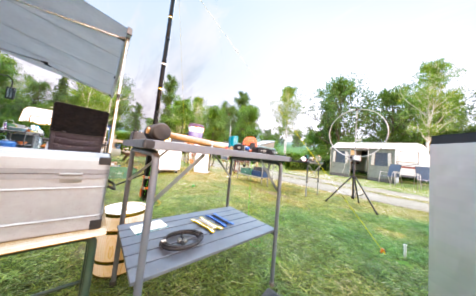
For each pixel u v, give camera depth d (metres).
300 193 3.410
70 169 0.423
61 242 0.397
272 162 0.968
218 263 1.021
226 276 0.924
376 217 2.333
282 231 1.572
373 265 1.163
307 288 0.887
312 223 1.866
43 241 0.379
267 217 1.881
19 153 0.388
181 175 0.559
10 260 0.880
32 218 0.385
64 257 0.946
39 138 5.916
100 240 0.813
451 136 0.661
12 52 3.474
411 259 1.304
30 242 0.371
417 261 1.264
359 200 3.443
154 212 1.720
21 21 2.387
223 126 18.543
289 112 25.502
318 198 3.229
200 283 0.839
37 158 0.389
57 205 0.410
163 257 0.594
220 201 2.346
